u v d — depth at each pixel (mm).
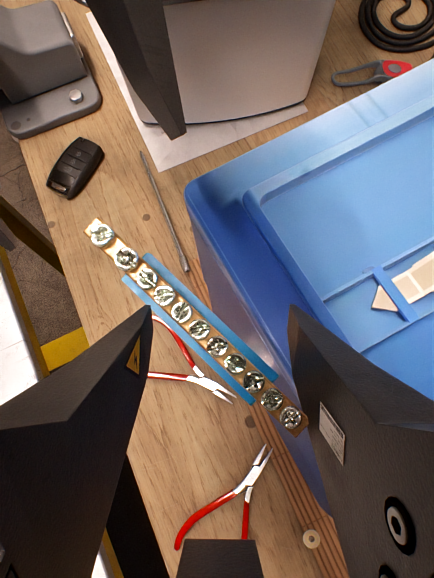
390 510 67
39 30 493
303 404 111
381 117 224
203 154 514
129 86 466
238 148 514
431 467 56
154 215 494
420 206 210
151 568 895
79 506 81
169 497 403
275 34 406
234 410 424
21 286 1451
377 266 202
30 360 415
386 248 205
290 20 395
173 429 422
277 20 391
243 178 219
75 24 590
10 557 58
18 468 59
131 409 108
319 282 202
